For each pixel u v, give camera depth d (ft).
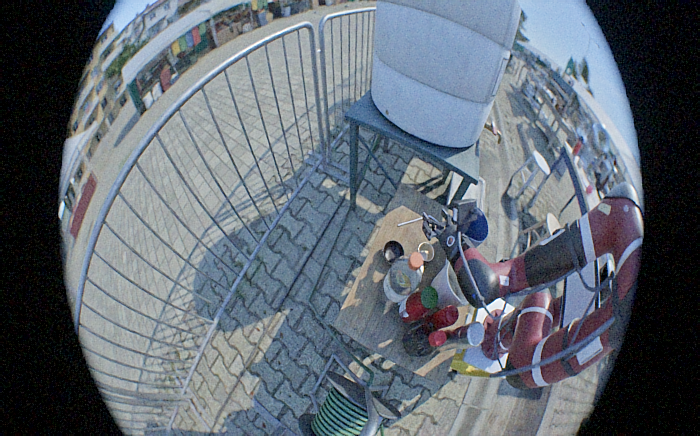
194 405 2.150
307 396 2.831
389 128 2.753
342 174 5.472
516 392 2.280
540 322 0.881
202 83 1.475
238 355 3.089
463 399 2.607
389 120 2.860
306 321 3.604
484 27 1.155
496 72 1.569
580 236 0.500
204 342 2.691
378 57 2.398
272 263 4.188
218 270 4.010
